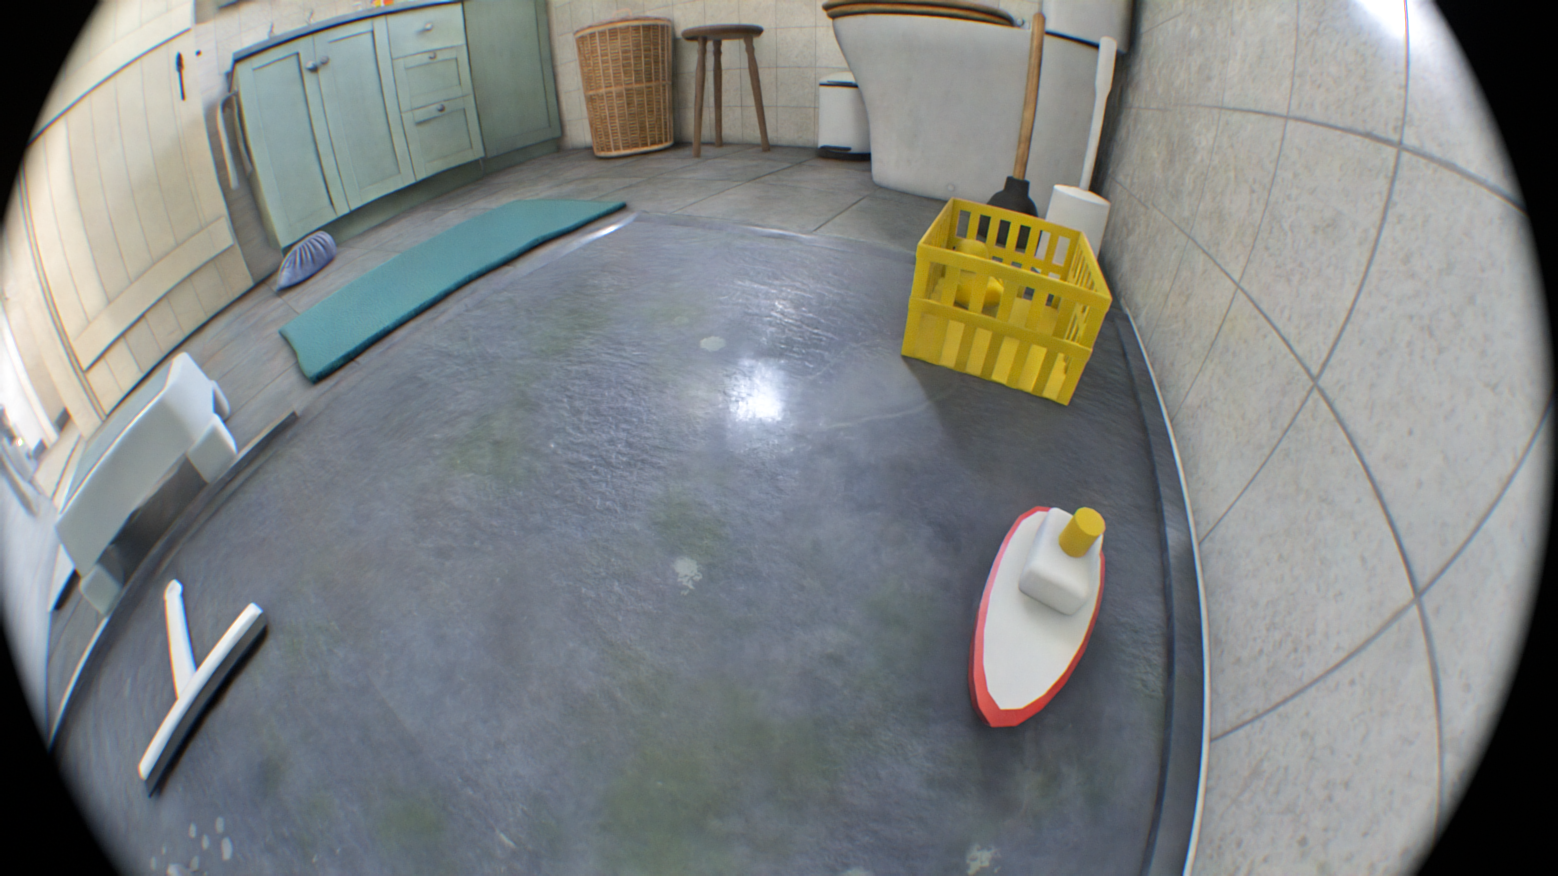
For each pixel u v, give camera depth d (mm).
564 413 378
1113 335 482
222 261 836
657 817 160
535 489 313
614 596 251
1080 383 403
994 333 375
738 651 227
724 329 476
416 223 1115
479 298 574
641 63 1297
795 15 1211
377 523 281
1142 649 202
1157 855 105
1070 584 186
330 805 123
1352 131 75
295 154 839
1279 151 161
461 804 149
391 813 134
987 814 153
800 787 173
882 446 342
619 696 206
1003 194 702
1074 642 184
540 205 959
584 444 348
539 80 1666
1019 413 369
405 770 155
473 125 1434
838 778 175
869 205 875
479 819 146
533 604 244
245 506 277
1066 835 135
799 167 1199
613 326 489
